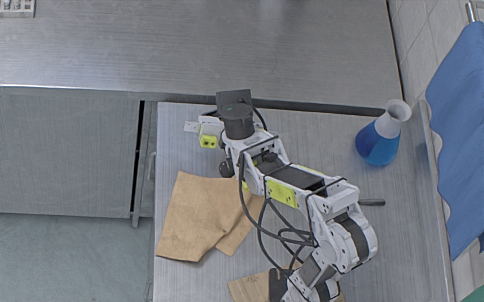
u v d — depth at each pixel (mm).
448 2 1576
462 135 1319
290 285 1450
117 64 1805
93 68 1797
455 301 1519
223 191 1652
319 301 1401
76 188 2321
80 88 1775
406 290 1611
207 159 1714
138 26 1853
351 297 1600
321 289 1397
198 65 1814
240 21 1874
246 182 1404
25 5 1837
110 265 2572
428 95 1465
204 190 1670
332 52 1850
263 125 1458
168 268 1608
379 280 1618
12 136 2042
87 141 2056
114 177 2246
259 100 1791
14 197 2393
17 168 2212
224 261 1620
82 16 1858
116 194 2351
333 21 1890
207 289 1594
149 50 1825
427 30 1699
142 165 2208
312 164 1721
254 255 1628
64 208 2458
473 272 1443
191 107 1766
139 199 2418
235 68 1815
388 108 1623
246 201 1623
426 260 1632
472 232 1256
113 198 2377
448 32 1580
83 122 1965
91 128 1992
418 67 1756
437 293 1564
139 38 1838
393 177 1719
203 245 1599
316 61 1836
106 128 1990
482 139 1220
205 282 1600
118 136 2026
